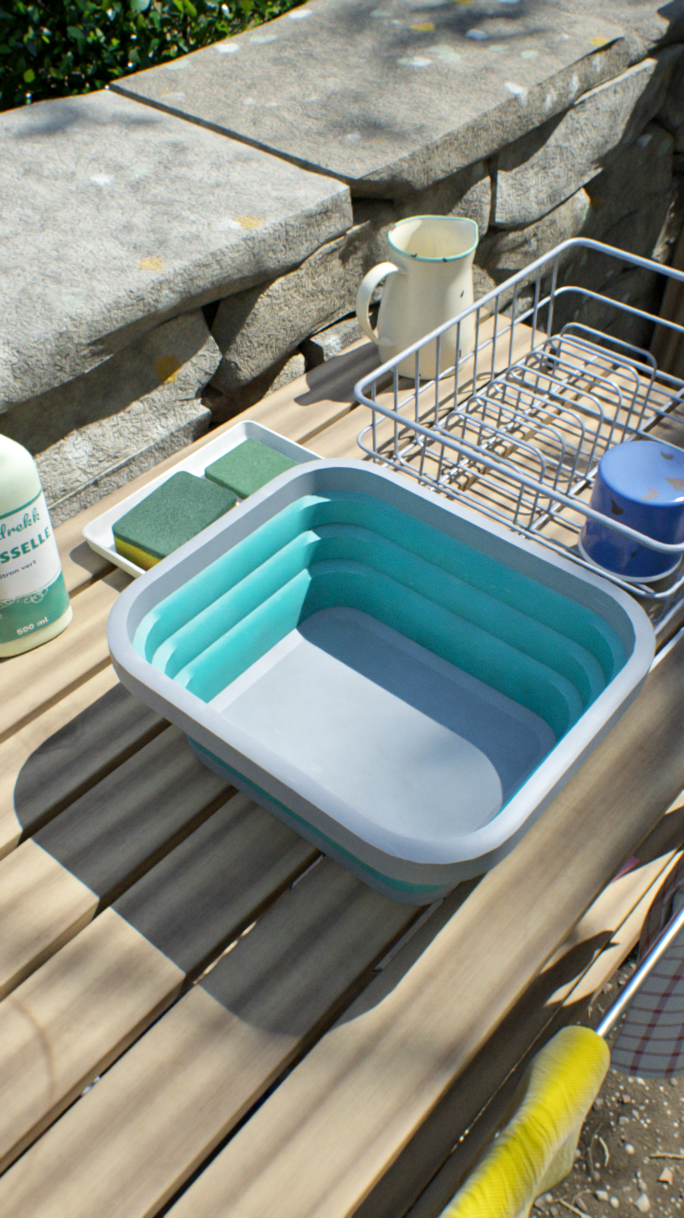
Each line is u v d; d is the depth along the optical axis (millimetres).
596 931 1206
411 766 747
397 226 1040
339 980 644
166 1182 567
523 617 750
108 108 1282
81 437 1051
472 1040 620
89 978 644
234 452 978
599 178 1612
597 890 687
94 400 1045
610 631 704
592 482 939
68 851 704
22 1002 634
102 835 713
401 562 797
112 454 1085
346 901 680
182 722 640
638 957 891
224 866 697
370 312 1304
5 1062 610
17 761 754
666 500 796
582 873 695
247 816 723
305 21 1475
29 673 810
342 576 830
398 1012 631
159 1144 580
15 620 796
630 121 1556
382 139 1218
